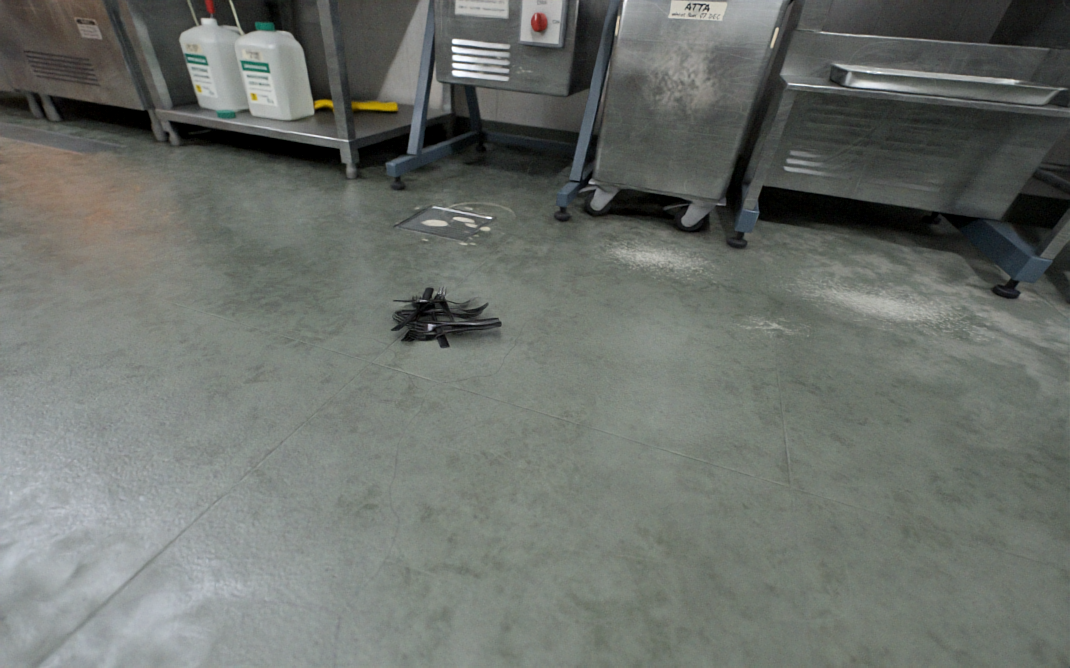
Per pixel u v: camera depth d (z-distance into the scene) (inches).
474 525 20.24
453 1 48.90
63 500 20.00
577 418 26.07
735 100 41.62
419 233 46.13
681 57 41.29
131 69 61.01
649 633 17.08
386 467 22.49
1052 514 22.66
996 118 43.49
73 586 17.17
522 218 51.33
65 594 16.93
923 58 43.01
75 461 21.66
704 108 42.76
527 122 75.57
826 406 28.27
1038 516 22.51
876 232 54.82
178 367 27.51
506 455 23.56
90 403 24.71
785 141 50.12
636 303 37.26
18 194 47.96
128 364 27.45
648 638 16.94
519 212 52.84
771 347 33.23
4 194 47.73
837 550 20.34
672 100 43.29
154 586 17.35
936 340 35.45
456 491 21.61
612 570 18.96
